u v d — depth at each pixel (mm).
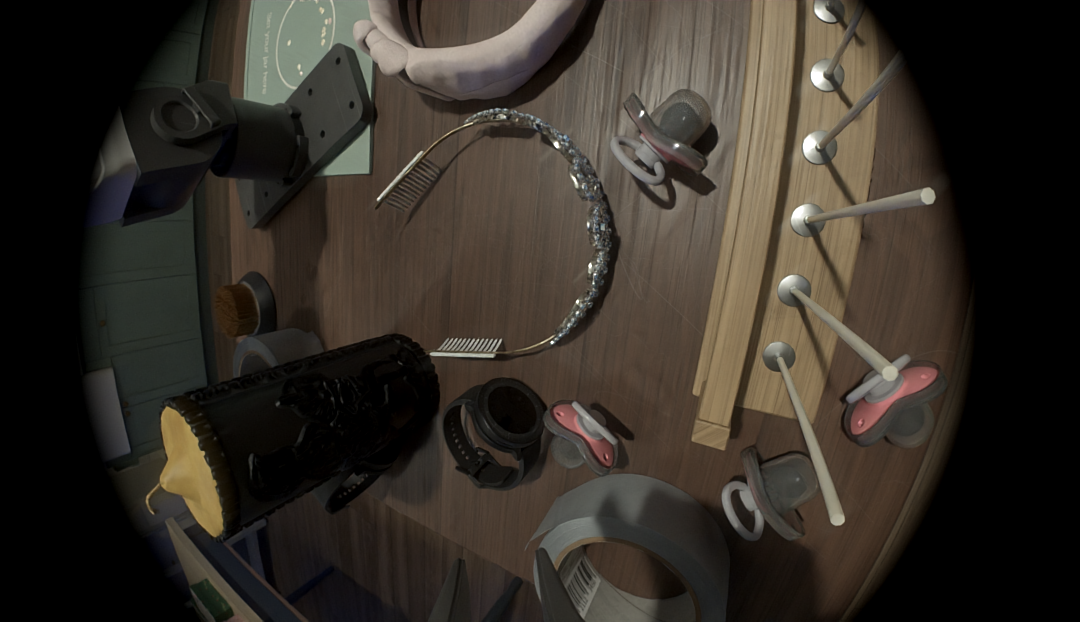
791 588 200
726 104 183
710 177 193
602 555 255
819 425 185
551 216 236
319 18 300
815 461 91
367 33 213
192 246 2198
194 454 165
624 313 224
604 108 211
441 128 263
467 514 307
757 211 134
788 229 170
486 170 252
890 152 153
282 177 314
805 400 176
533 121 208
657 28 192
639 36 196
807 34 152
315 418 210
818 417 185
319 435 209
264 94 349
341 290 336
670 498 213
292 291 372
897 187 154
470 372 283
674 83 193
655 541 188
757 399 187
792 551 198
